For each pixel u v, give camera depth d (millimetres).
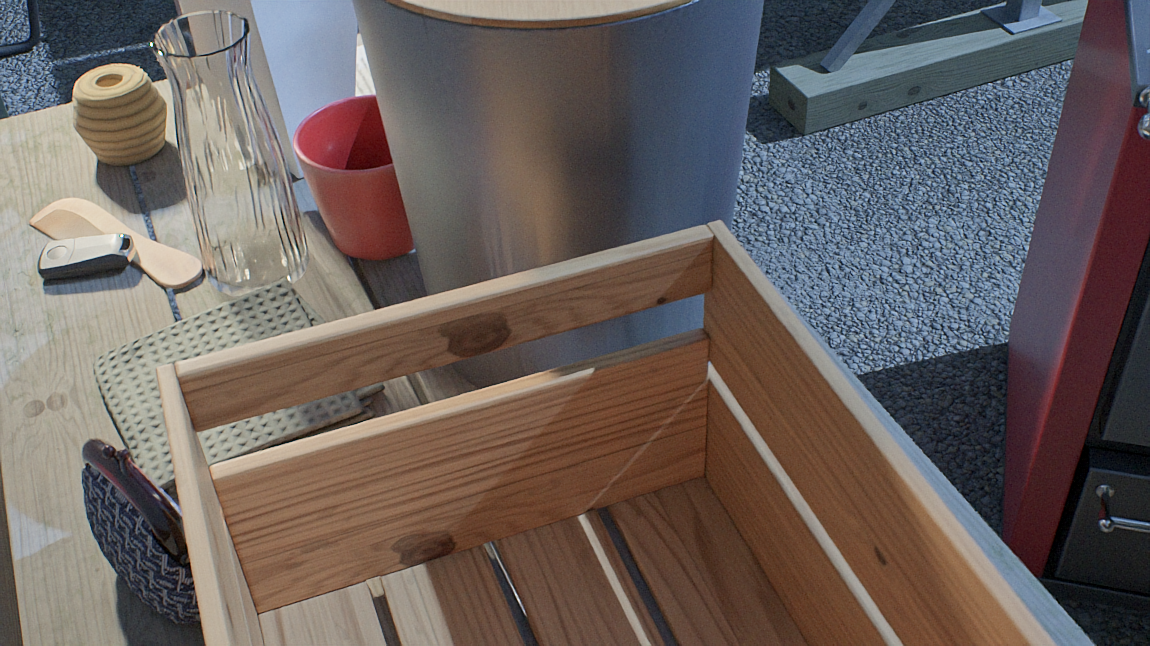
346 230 980
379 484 712
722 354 720
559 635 724
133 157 1115
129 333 954
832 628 671
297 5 1022
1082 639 715
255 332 930
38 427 884
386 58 723
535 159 716
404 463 708
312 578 741
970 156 2463
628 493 792
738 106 764
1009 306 2132
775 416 669
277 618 742
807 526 667
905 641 589
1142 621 1659
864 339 2088
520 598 747
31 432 880
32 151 1150
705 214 793
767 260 2254
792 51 2794
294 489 692
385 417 696
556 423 730
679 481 802
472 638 725
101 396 904
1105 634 1647
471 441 716
